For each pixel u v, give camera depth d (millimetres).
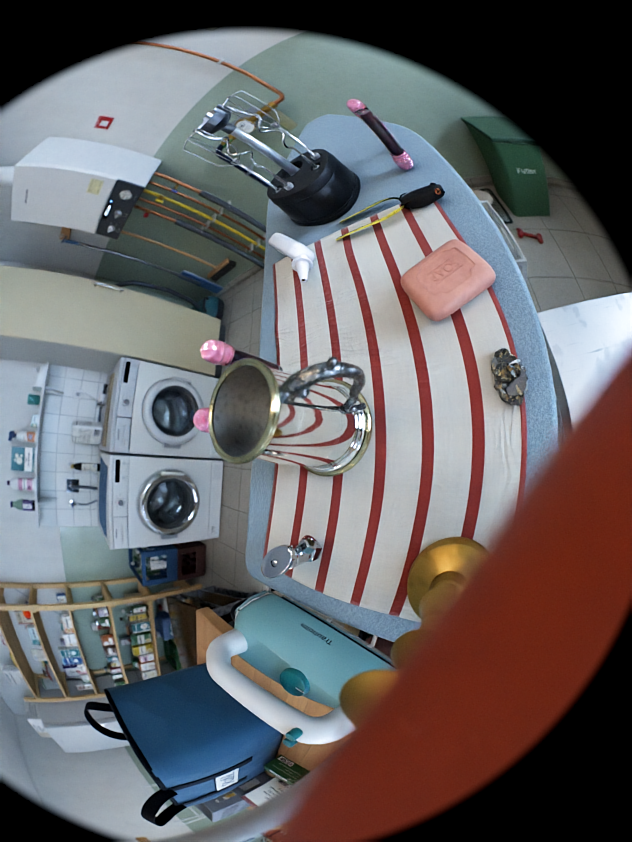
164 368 1640
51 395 1623
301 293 324
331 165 198
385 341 232
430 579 164
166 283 2004
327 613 257
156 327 1638
